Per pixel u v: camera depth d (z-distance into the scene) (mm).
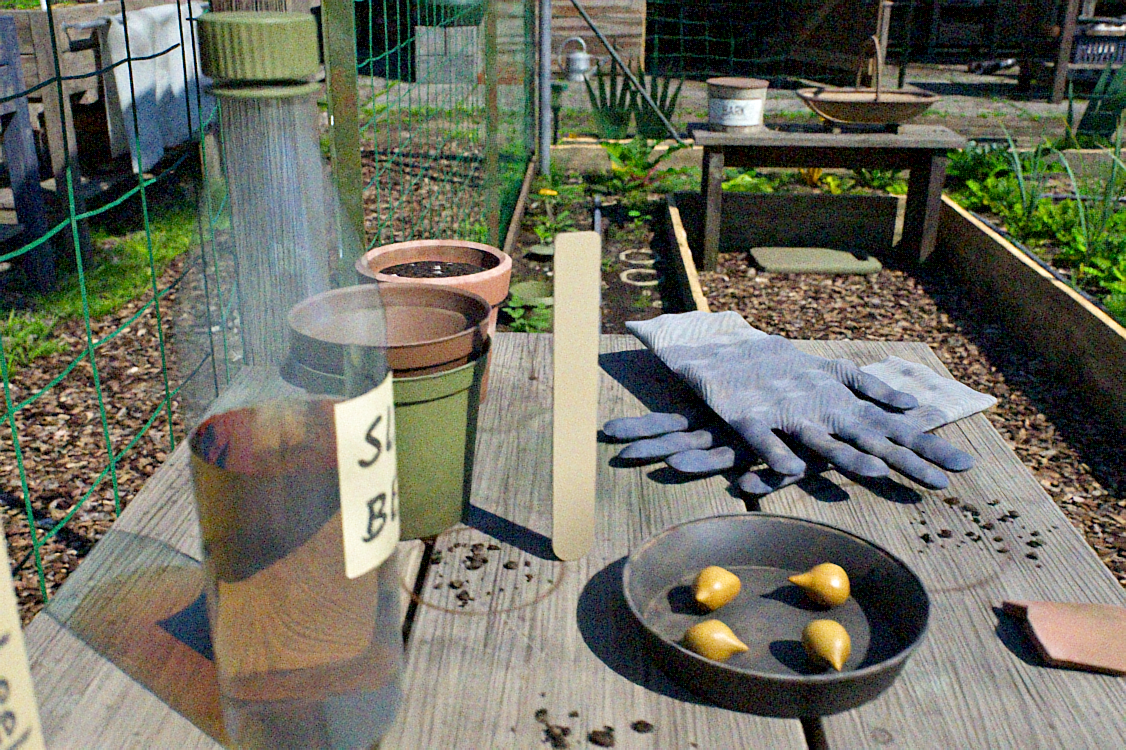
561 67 8464
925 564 500
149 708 403
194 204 4345
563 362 465
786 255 3721
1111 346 2528
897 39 10360
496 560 501
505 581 485
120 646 438
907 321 3167
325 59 1181
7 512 2088
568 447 480
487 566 496
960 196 3965
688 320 712
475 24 8148
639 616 418
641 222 3693
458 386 492
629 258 3424
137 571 490
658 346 678
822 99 3430
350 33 1186
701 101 7421
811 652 418
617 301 3005
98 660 430
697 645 416
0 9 3520
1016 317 3090
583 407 475
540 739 389
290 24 306
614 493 562
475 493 561
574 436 479
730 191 4121
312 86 320
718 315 729
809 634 420
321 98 7442
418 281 606
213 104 4383
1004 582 487
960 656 436
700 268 3698
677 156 4691
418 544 516
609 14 8517
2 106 3035
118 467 2268
